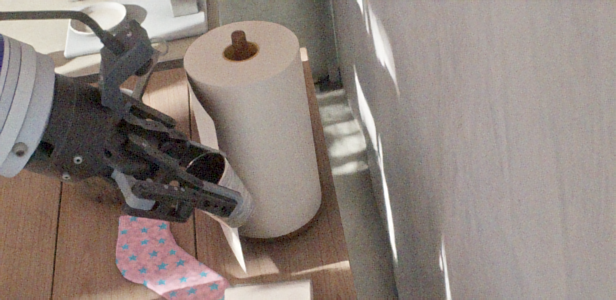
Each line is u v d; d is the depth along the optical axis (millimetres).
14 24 1814
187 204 793
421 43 1177
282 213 1281
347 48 2451
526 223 839
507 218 883
